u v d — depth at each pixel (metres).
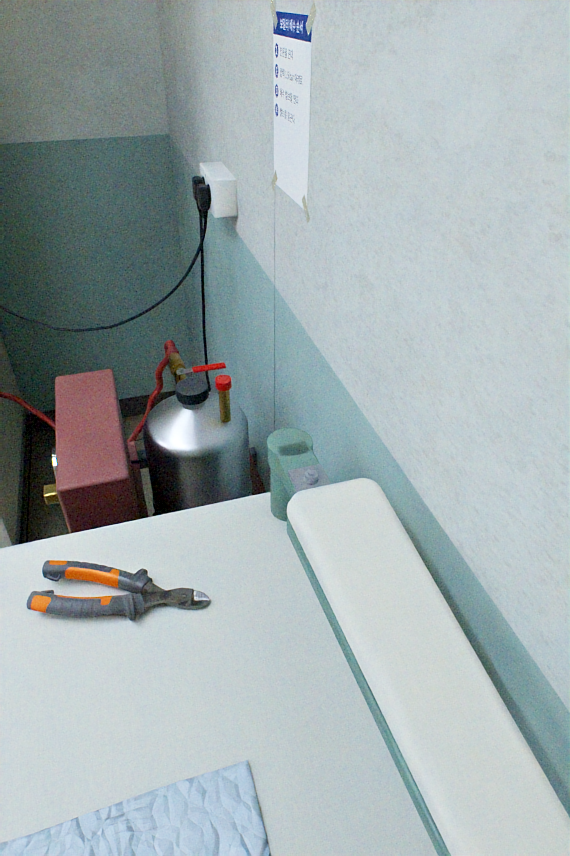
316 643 0.621
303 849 0.475
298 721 0.556
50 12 1.573
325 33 0.608
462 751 0.379
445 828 0.352
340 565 0.497
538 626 0.434
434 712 0.399
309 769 0.523
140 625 0.635
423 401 0.545
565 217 0.340
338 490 0.569
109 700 0.570
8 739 0.539
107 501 0.852
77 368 2.219
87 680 0.585
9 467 1.796
